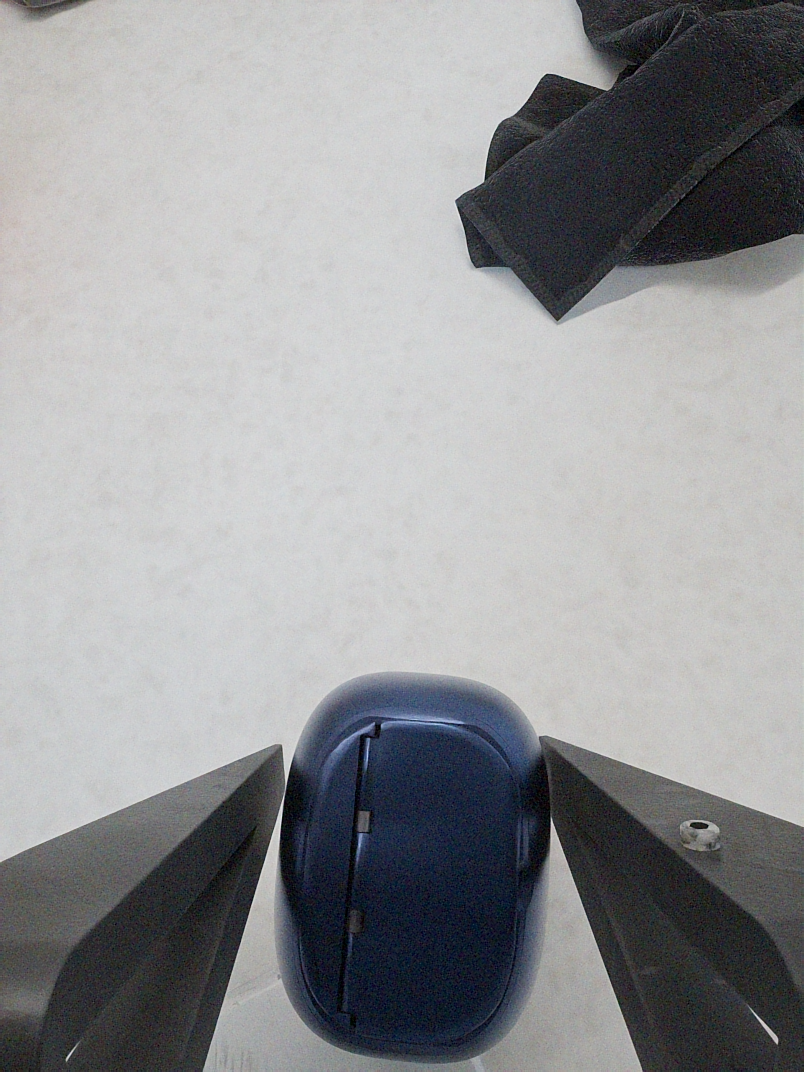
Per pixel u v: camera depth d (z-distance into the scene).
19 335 0.246
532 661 0.197
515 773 0.117
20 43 0.289
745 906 0.070
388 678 0.128
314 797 0.118
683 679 0.192
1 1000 0.063
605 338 0.225
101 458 0.229
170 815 0.100
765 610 0.196
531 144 0.224
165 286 0.247
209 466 0.225
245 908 0.117
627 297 0.229
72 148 0.270
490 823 0.115
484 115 0.257
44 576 0.218
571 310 0.230
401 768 0.117
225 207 0.255
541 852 0.118
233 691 0.202
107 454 0.229
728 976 0.073
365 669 0.201
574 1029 0.171
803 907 0.069
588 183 0.216
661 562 0.202
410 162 0.253
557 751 0.127
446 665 0.199
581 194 0.217
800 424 0.211
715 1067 0.090
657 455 0.212
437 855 0.115
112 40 0.285
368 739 0.118
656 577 0.201
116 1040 0.094
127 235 0.255
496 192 0.225
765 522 0.203
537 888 0.117
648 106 0.207
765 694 0.189
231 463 0.224
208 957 0.103
